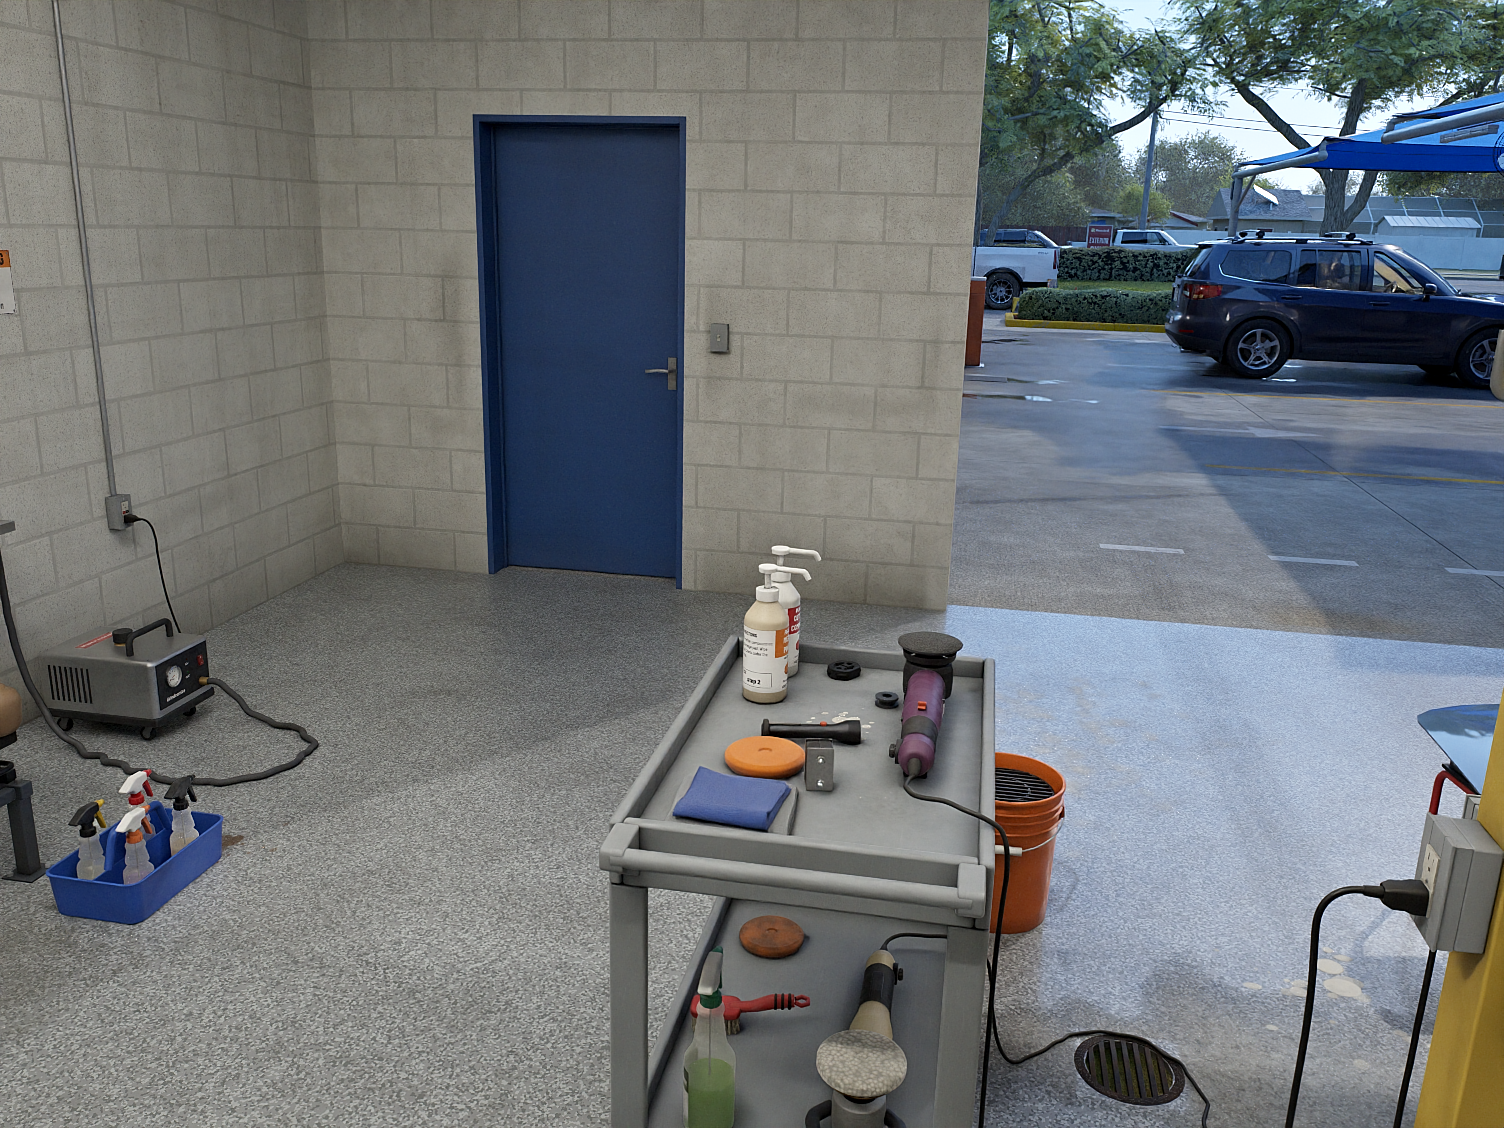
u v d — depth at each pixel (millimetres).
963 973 1730
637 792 1866
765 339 5402
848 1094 1934
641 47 5178
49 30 3972
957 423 5337
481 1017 2652
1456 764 2124
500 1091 2428
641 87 5221
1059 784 3054
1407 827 3622
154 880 2992
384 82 5426
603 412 5798
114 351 4379
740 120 5179
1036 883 2997
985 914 1699
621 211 5533
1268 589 6042
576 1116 2366
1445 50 33572
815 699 2356
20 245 3920
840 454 5472
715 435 5559
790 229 5257
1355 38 35317
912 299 5236
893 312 5266
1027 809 2914
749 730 2203
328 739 4035
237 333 5088
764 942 2521
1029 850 2930
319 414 5765
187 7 4628
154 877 2990
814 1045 2246
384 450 5893
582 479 5906
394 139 5485
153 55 4464
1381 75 35366
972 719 2279
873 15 4973
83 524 4291
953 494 5422
